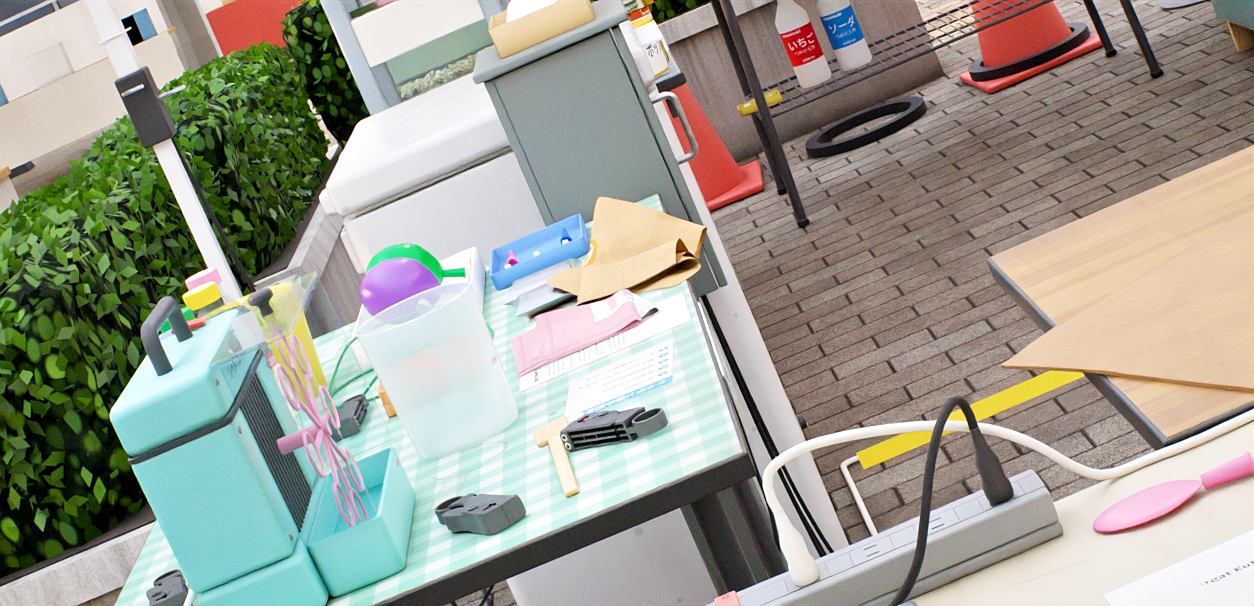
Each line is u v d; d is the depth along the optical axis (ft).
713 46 22.657
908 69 22.793
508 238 10.893
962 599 4.510
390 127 11.830
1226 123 16.702
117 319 12.428
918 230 17.433
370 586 6.179
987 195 17.625
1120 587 4.256
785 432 11.154
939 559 4.594
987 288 15.235
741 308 11.038
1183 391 5.077
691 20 22.570
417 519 6.608
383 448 7.559
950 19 25.902
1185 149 16.485
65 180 15.883
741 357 11.063
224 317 6.656
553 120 9.816
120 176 14.585
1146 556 4.337
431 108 11.878
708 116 22.796
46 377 11.495
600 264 8.447
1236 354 5.121
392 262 9.141
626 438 6.491
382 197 10.834
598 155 9.856
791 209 19.903
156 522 7.872
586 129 9.830
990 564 4.603
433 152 10.793
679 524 11.219
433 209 10.848
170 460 6.041
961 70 22.730
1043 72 21.052
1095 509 4.658
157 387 6.033
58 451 11.560
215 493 6.065
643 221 8.606
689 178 10.911
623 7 9.872
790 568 4.649
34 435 11.550
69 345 11.562
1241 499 4.397
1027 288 6.311
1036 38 21.157
